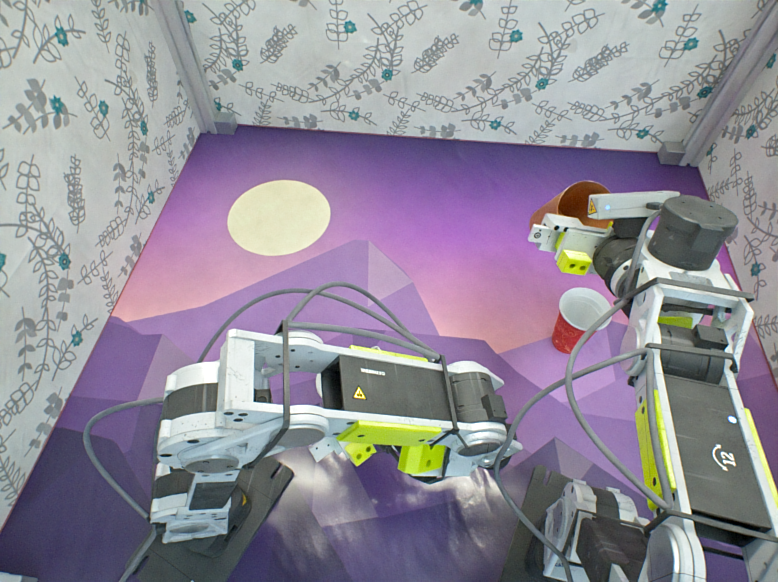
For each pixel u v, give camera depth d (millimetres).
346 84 1090
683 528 330
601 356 861
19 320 702
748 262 924
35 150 705
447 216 1044
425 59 1025
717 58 967
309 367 433
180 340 877
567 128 1124
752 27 915
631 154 1152
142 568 681
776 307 844
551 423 794
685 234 456
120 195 904
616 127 1109
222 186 1092
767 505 342
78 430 787
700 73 994
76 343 822
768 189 889
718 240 440
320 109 1149
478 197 1075
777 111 886
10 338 690
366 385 418
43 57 707
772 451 771
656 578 332
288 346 387
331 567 681
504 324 896
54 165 742
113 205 886
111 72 853
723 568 683
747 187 947
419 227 1026
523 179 1106
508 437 465
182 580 664
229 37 1031
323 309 914
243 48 1047
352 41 1010
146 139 971
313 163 1135
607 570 432
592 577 456
